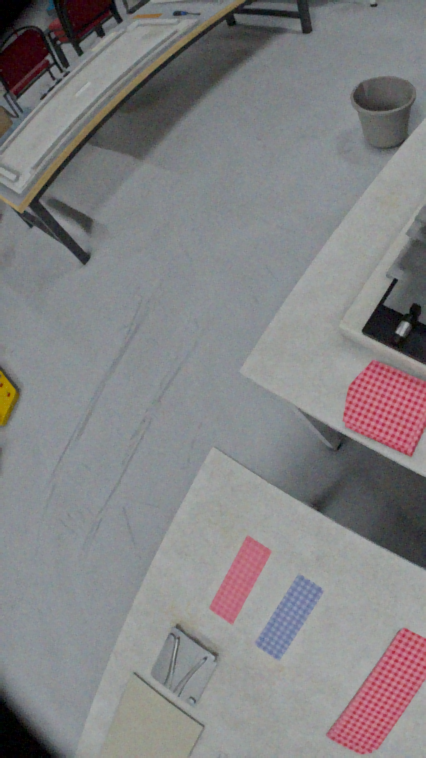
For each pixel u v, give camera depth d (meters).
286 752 0.647
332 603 0.758
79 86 1.584
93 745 0.596
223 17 1.859
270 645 0.725
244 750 0.642
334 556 0.787
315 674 0.710
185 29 1.680
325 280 0.990
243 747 0.644
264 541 0.792
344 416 0.883
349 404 0.891
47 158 1.401
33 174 1.374
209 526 0.798
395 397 0.896
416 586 0.771
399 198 1.064
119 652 0.694
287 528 0.802
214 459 0.841
